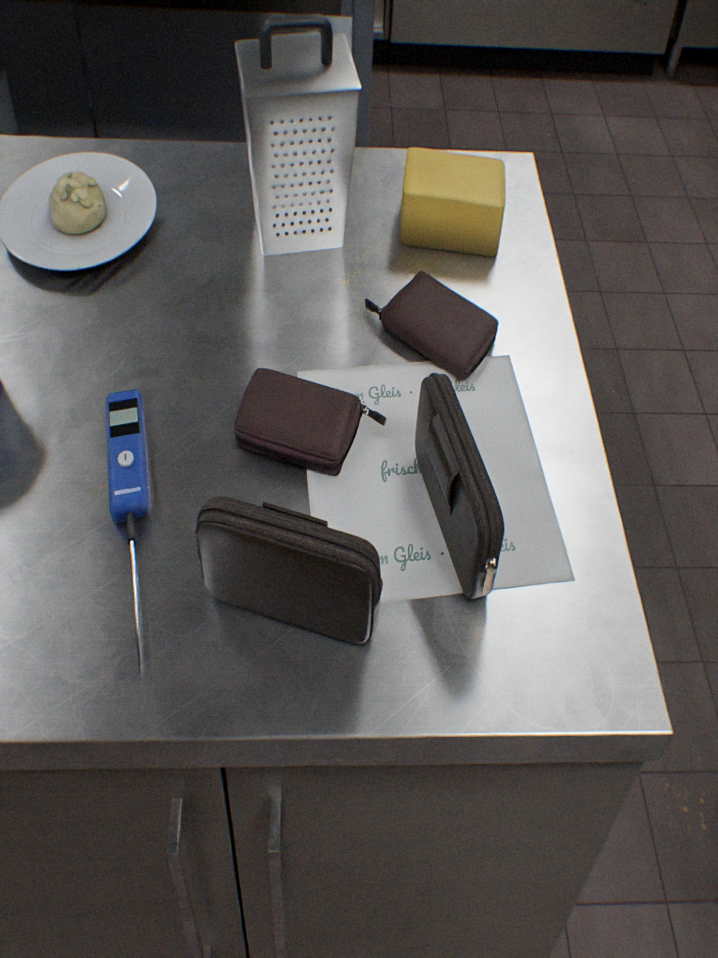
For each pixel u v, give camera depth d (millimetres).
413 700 709
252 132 913
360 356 935
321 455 824
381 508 819
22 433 847
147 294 973
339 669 721
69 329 934
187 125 2394
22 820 787
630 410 2207
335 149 949
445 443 747
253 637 734
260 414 845
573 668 734
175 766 705
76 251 994
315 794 779
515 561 793
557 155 2856
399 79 3077
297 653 728
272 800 777
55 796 761
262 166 942
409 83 3065
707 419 2204
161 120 2401
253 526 683
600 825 843
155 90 2488
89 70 2529
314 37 964
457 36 3001
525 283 1021
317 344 942
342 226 1020
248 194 1090
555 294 1013
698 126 3010
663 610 1870
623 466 2097
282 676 715
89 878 871
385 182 1122
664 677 1777
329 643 735
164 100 2460
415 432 840
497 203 1004
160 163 1118
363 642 727
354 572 673
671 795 1635
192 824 806
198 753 694
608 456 2113
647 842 1582
